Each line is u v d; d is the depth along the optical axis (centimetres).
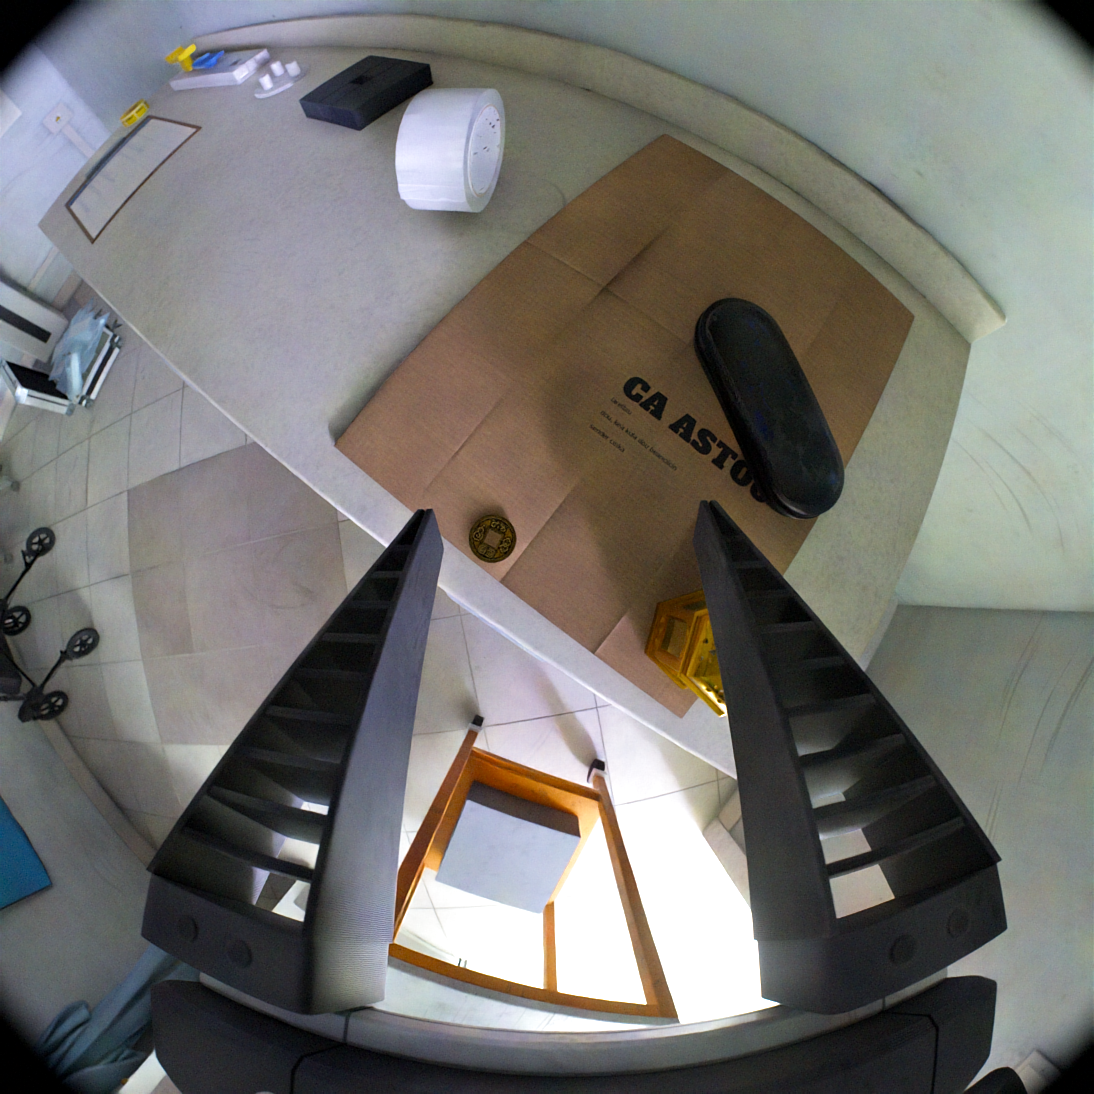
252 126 32.4
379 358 30.5
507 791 94.2
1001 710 53.5
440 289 30.9
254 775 6.5
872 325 31.4
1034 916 22.9
